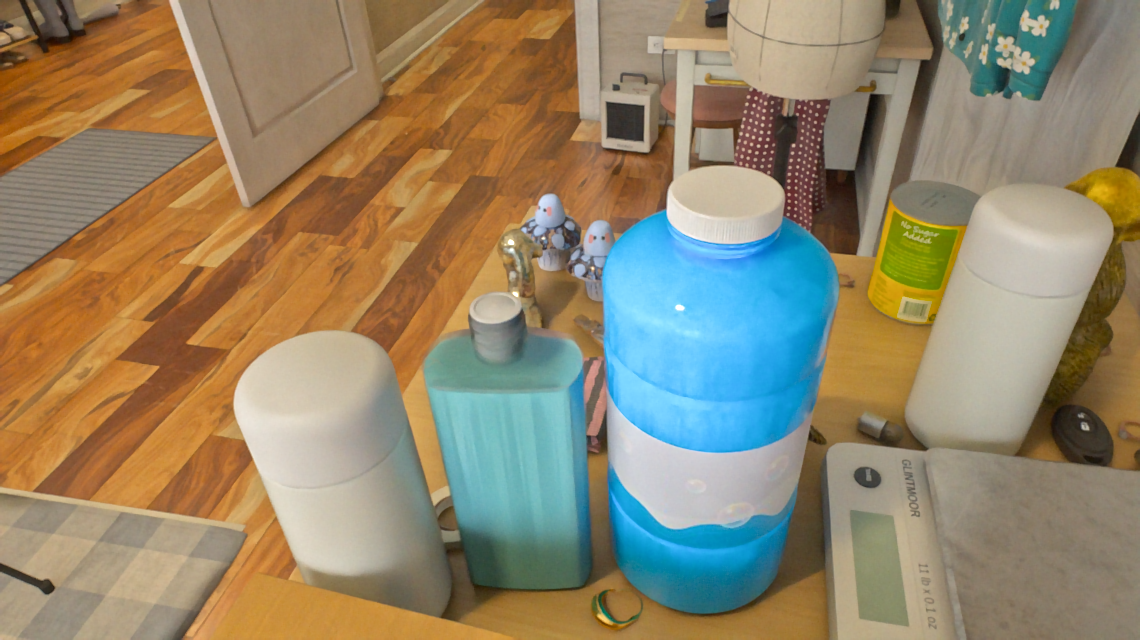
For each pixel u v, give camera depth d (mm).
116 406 1937
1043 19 674
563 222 717
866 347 632
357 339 367
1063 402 573
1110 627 392
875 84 1713
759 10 1280
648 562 428
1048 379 483
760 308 315
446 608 456
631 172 2865
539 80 3683
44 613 1468
